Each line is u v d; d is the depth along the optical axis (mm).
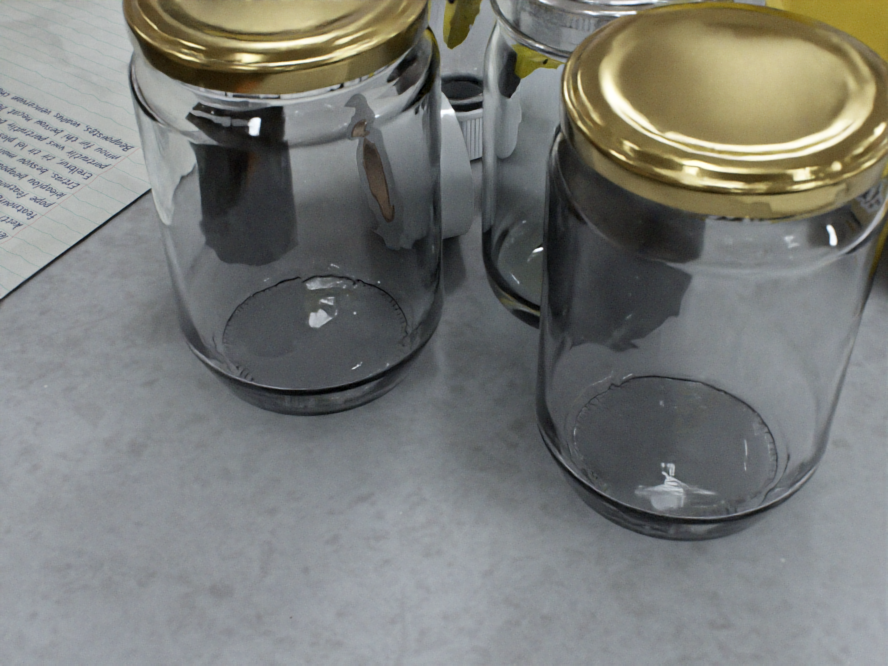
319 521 408
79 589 391
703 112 319
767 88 326
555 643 375
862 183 308
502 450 428
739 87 327
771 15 351
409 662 371
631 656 372
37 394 449
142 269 496
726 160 305
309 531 405
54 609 386
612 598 386
